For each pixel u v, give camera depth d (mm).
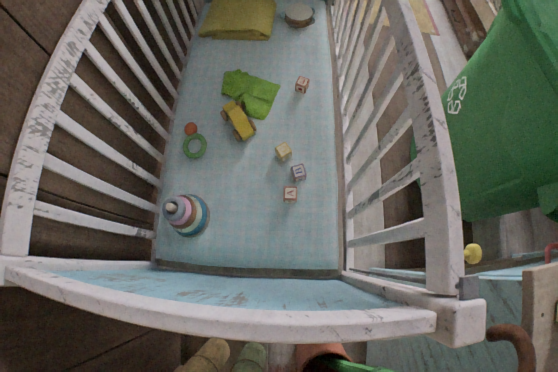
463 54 1377
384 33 1402
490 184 704
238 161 715
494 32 514
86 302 209
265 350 957
